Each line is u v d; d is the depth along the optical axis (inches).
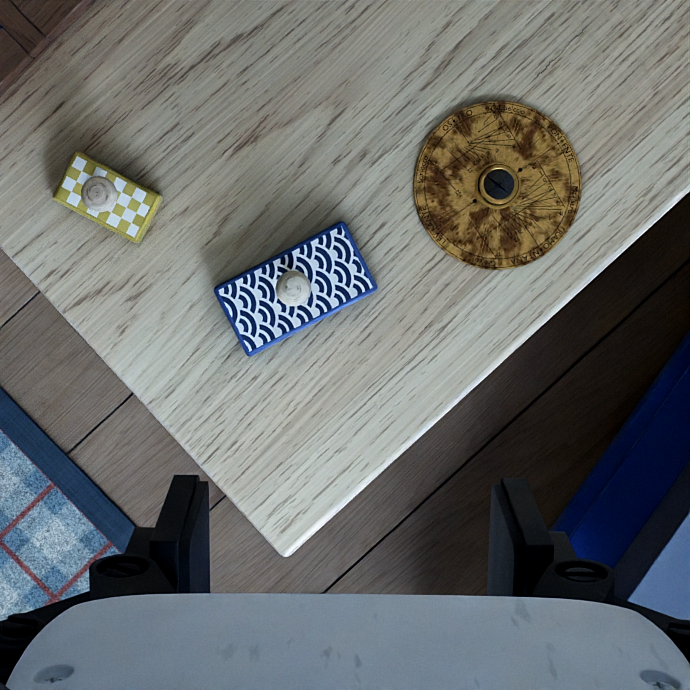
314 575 57.84
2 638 8.54
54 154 28.01
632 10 27.65
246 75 27.87
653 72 27.68
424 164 27.77
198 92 27.91
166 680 6.82
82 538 57.81
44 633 7.63
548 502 57.51
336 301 27.49
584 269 27.82
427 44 27.77
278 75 27.86
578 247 27.81
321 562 57.82
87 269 28.06
